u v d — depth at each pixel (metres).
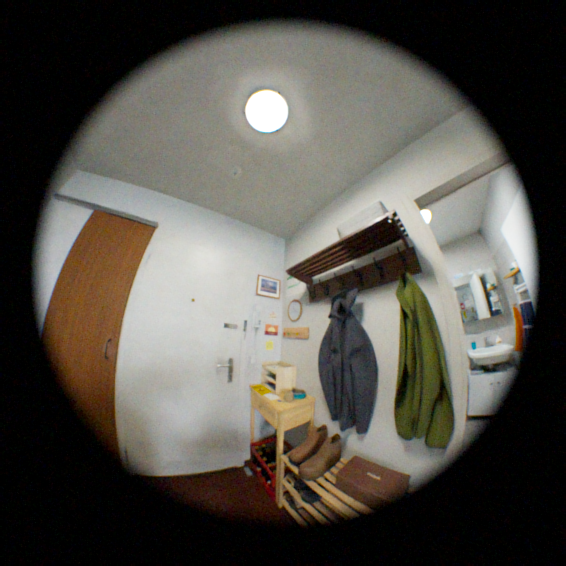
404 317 0.514
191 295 0.979
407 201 0.613
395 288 0.621
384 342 0.592
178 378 0.725
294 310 1.264
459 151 0.332
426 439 0.225
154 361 0.673
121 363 0.534
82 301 0.452
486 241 0.932
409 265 0.557
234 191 1.123
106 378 0.419
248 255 1.422
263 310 1.331
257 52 0.259
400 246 0.637
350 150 0.749
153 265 0.857
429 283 0.481
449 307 0.379
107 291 0.591
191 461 0.475
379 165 0.804
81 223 0.518
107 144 0.444
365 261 0.811
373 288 0.728
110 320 0.561
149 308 0.765
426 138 0.486
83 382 0.299
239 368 1.015
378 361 0.582
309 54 0.268
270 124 0.598
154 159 0.714
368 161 0.796
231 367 0.966
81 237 0.499
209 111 0.517
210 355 0.917
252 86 0.422
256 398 0.862
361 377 0.566
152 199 0.964
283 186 1.085
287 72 0.359
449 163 0.395
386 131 0.569
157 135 0.559
